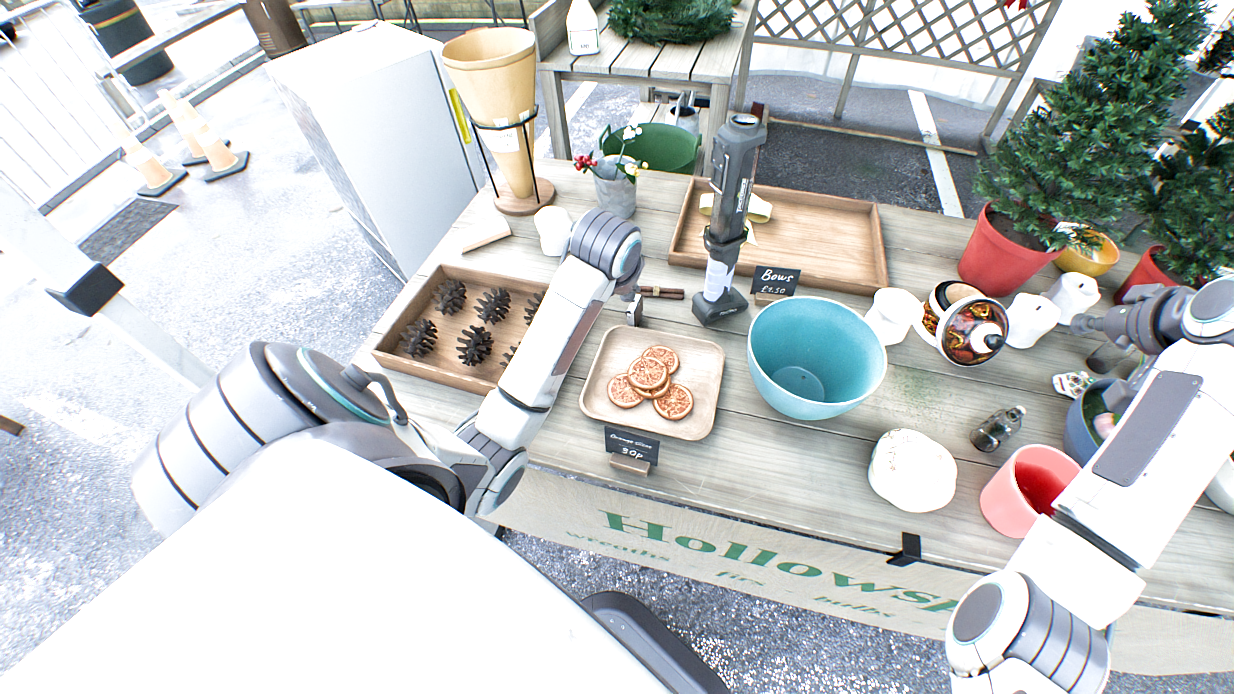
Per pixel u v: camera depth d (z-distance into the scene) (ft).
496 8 12.699
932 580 1.981
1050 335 2.432
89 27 11.031
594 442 2.145
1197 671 2.372
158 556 0.373
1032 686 0.824
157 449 0.604
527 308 2.475
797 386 2.273
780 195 3.162
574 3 3.514
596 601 3.208
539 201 3.191
